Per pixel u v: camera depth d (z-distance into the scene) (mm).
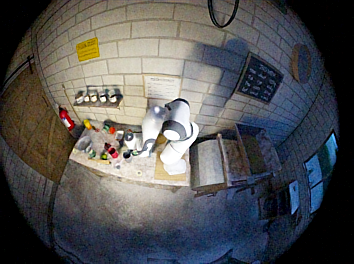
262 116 975
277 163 640
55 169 1132
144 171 938
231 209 1288
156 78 801
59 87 839
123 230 994
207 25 461
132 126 1293
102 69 749
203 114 1072
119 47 613
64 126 1487
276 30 252
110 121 1274
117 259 541
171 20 466
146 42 596
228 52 581
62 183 1199
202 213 1292
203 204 1400
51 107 1069
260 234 712
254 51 501
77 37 458
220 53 600
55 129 1230
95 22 403
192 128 480
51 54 465
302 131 804
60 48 467
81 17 313
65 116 1096
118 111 1134
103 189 1400
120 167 921
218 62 658
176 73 777
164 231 1076
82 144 1021
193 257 710
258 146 899
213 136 1335
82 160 895
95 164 902
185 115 441
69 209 914
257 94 761
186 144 544
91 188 1352
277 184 1192
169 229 1105
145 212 1270
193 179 1019
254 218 1047
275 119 963
